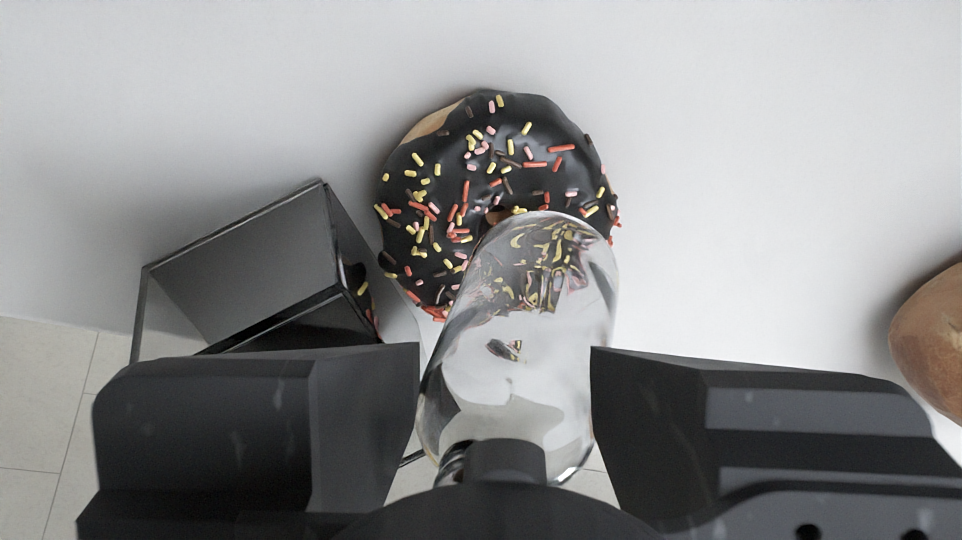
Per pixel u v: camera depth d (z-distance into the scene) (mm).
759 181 420
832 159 422
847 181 429
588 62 377
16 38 335
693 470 145
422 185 356
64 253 377
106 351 1448
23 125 350
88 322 394
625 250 426
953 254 462
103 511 139
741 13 379
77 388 1471
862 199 436
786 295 456
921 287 460
